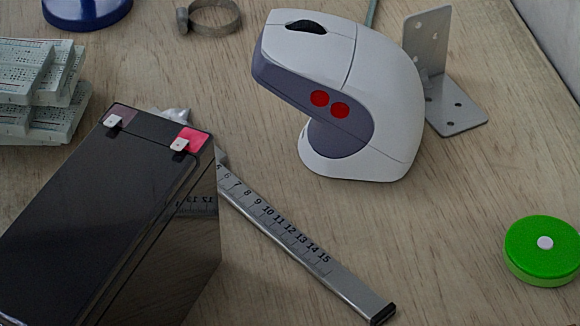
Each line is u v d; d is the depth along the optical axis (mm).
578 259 567
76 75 628
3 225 562
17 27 722
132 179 473
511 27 771
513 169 641
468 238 589
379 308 534
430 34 684
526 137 667
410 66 615
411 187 621
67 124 612
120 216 453
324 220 592
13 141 615
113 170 477
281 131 653
